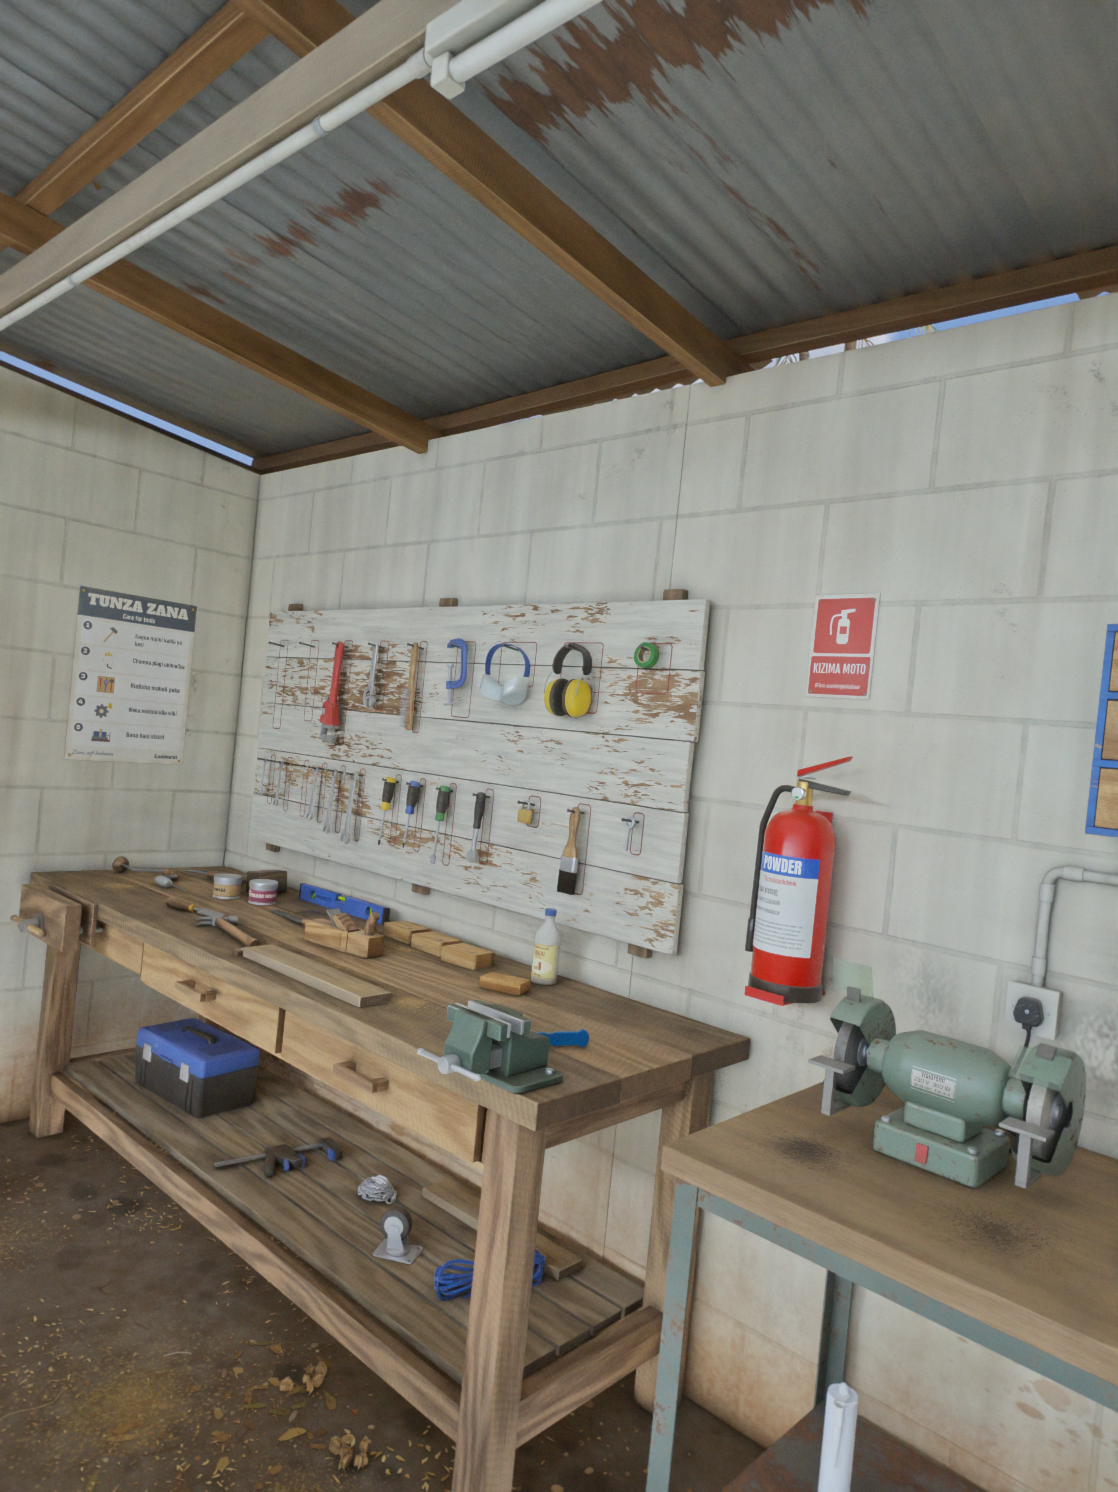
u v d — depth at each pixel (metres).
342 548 3.412
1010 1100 1.519
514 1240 1.779
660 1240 2.207
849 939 2.059
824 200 1.880
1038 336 1.873
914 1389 1.919
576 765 2.550
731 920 2.257
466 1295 2.174
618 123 1.761
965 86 1.545
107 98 1.929
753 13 1.489
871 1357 1.980
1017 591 1.870
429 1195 2.590
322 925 2.660
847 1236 1.338
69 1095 3.148
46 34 1.796
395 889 3.104
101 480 3.388
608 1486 1.977
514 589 2.812
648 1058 1.974
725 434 2.346
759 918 2.027
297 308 2.634
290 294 2.550
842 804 2.087
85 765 3.426
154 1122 2.907
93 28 1.742
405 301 2.514
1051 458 1.843
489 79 1.711
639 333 2.491
